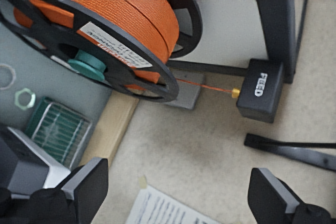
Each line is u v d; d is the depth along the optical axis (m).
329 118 0.337
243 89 0.223
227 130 0.421
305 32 0.415
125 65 0.179
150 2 0.163
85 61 0.187
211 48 0.250
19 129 0.414
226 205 0.368
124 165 0.507
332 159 0.306
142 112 0.543
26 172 0.236
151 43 0.174
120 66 0.187
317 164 0.315
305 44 0.406
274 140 0.364
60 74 0.467
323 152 0.323
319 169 0.317
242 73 0.274
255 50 0.218
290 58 0.203
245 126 0.407
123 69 0.191
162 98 0.236
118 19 0.150
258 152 0.377
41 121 0.407
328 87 0.356
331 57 0.371
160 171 0.457
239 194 0.365
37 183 0.249
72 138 0.472
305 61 0.394
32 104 0.425
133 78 0.206
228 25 0.199
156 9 0.168
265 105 0.205
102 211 0.486
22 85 0.404
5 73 0.373
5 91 0.379
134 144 0.517
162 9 0.173
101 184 0.103
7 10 0.350
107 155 0.517
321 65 0.376
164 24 0.179
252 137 0.385
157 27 0.172
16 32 0.218
